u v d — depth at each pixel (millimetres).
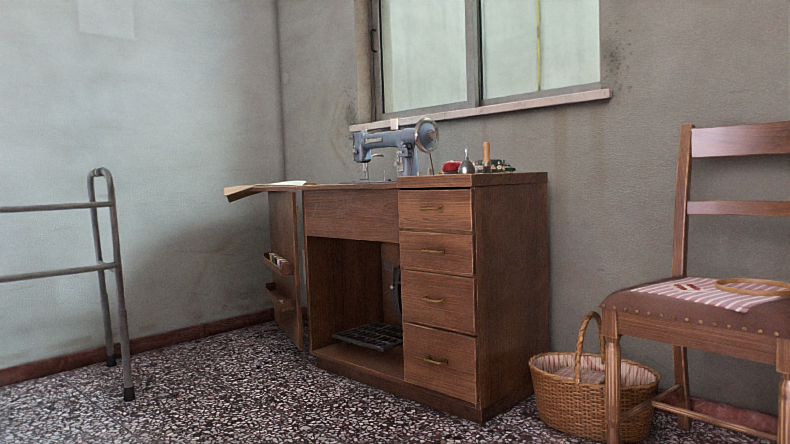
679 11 1632
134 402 1976
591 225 1874
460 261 1648
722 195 1590
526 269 1834
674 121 1665
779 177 1491
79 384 2180
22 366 2235
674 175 1677
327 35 2774
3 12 2169
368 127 2571
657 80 1690
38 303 2279
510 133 2070
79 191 2379
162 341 2643
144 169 2573
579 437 1594
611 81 1789
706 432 1596
